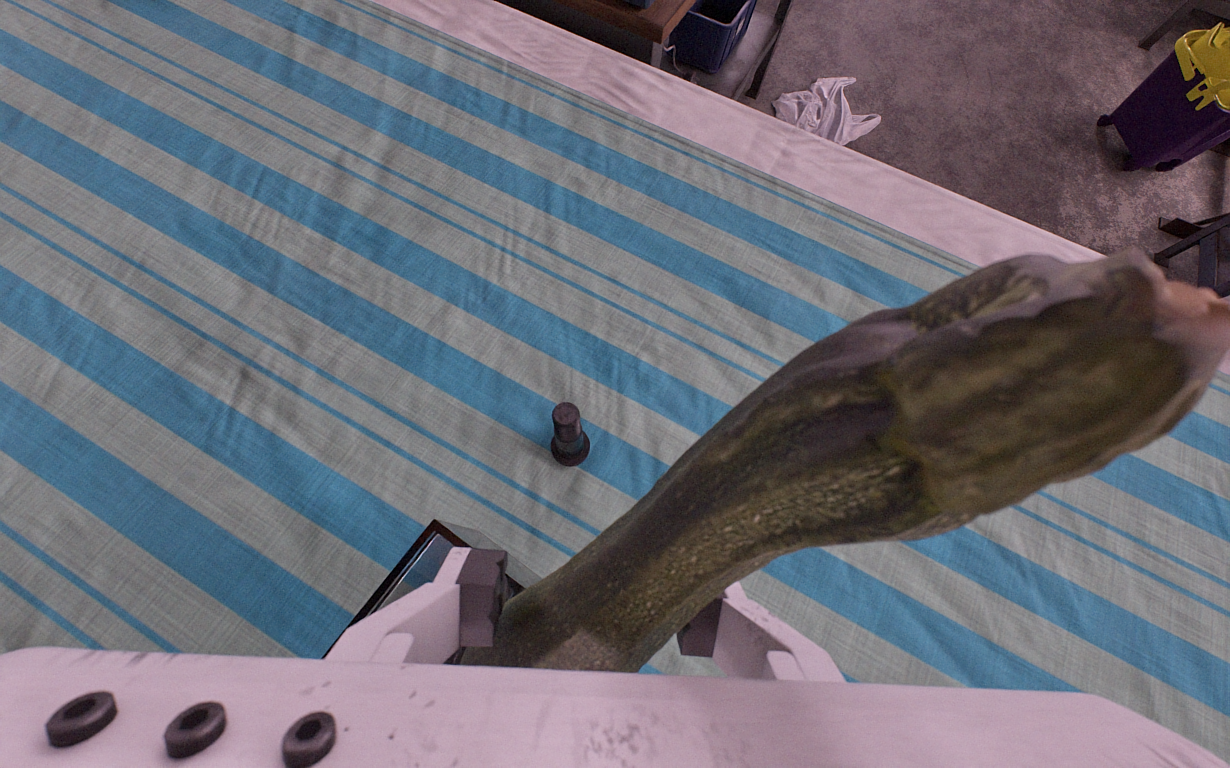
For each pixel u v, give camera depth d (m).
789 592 0.335
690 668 0.314
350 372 0.380
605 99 0.511
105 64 0.492
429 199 0.448
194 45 0.509
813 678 0.085
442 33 0.536
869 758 0.063
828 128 1.686
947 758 0.064
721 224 0.454
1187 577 0.352
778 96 1.779
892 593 0.338
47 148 0.448
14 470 0.339
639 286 0.424
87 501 0.334
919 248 0.455
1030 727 0.070
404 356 0.387
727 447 0.073
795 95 1.742
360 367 0.382
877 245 0.454
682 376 0.393
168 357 0.377
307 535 0.333
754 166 0.486
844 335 0.061
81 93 0.476
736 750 0.063
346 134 0.473
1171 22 1.905
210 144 0.460
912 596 0.338
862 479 0.054
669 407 0.382
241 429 0.358
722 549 0.078
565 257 0.431
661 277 0.428
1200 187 1.711
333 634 0.311
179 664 0.069
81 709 0.057
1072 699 0.077
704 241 0.446
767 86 1.797
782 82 1.809
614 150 0.483
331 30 0.529
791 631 0.098
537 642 0.105
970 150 1.723
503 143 0.479
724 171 0.480
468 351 0.392
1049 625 0.335
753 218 0.459
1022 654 0.327
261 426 0.360
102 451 0.347
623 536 0.094
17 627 0.304
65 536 0.325
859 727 0.068
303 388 0.373
